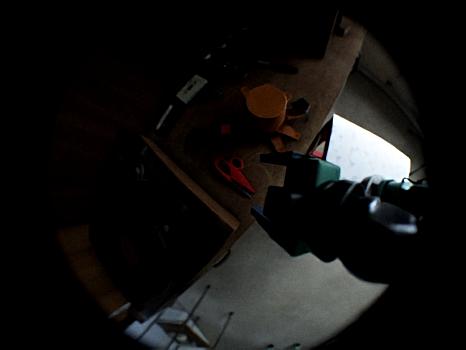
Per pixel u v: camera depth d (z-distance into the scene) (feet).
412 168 2.088
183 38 0.864
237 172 0.996
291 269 2.922
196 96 1.201
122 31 0.431
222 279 3.317
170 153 1.200
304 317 2.518
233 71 1.074
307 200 0.255
